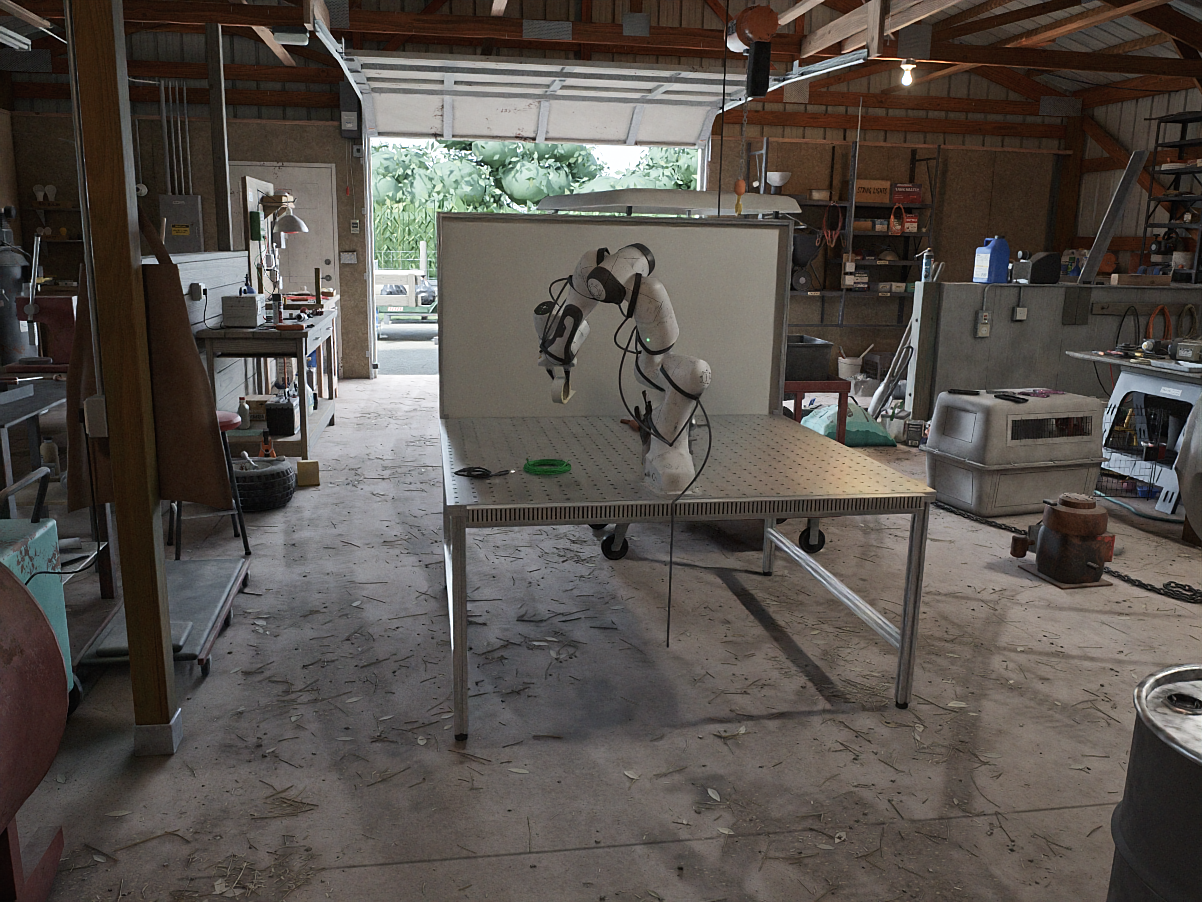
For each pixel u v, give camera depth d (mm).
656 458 2817
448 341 3813
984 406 5103
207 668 3149
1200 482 4714
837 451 3398
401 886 2156
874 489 2879
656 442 2830
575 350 3016
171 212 9091
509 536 4715
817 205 10157
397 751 2725
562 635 3548
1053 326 7551
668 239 3878
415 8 9322
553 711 2976
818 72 6855
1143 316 7657
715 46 7271
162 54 9059
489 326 3828
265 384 7491
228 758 2667
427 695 3063
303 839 2316
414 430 7240
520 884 2172
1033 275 7456
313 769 2623
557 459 3189
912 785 2602
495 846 2307
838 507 2796
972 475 5194
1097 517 4093
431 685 3129
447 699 3034
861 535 4843
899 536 4829
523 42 9508
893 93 10234
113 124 2324
